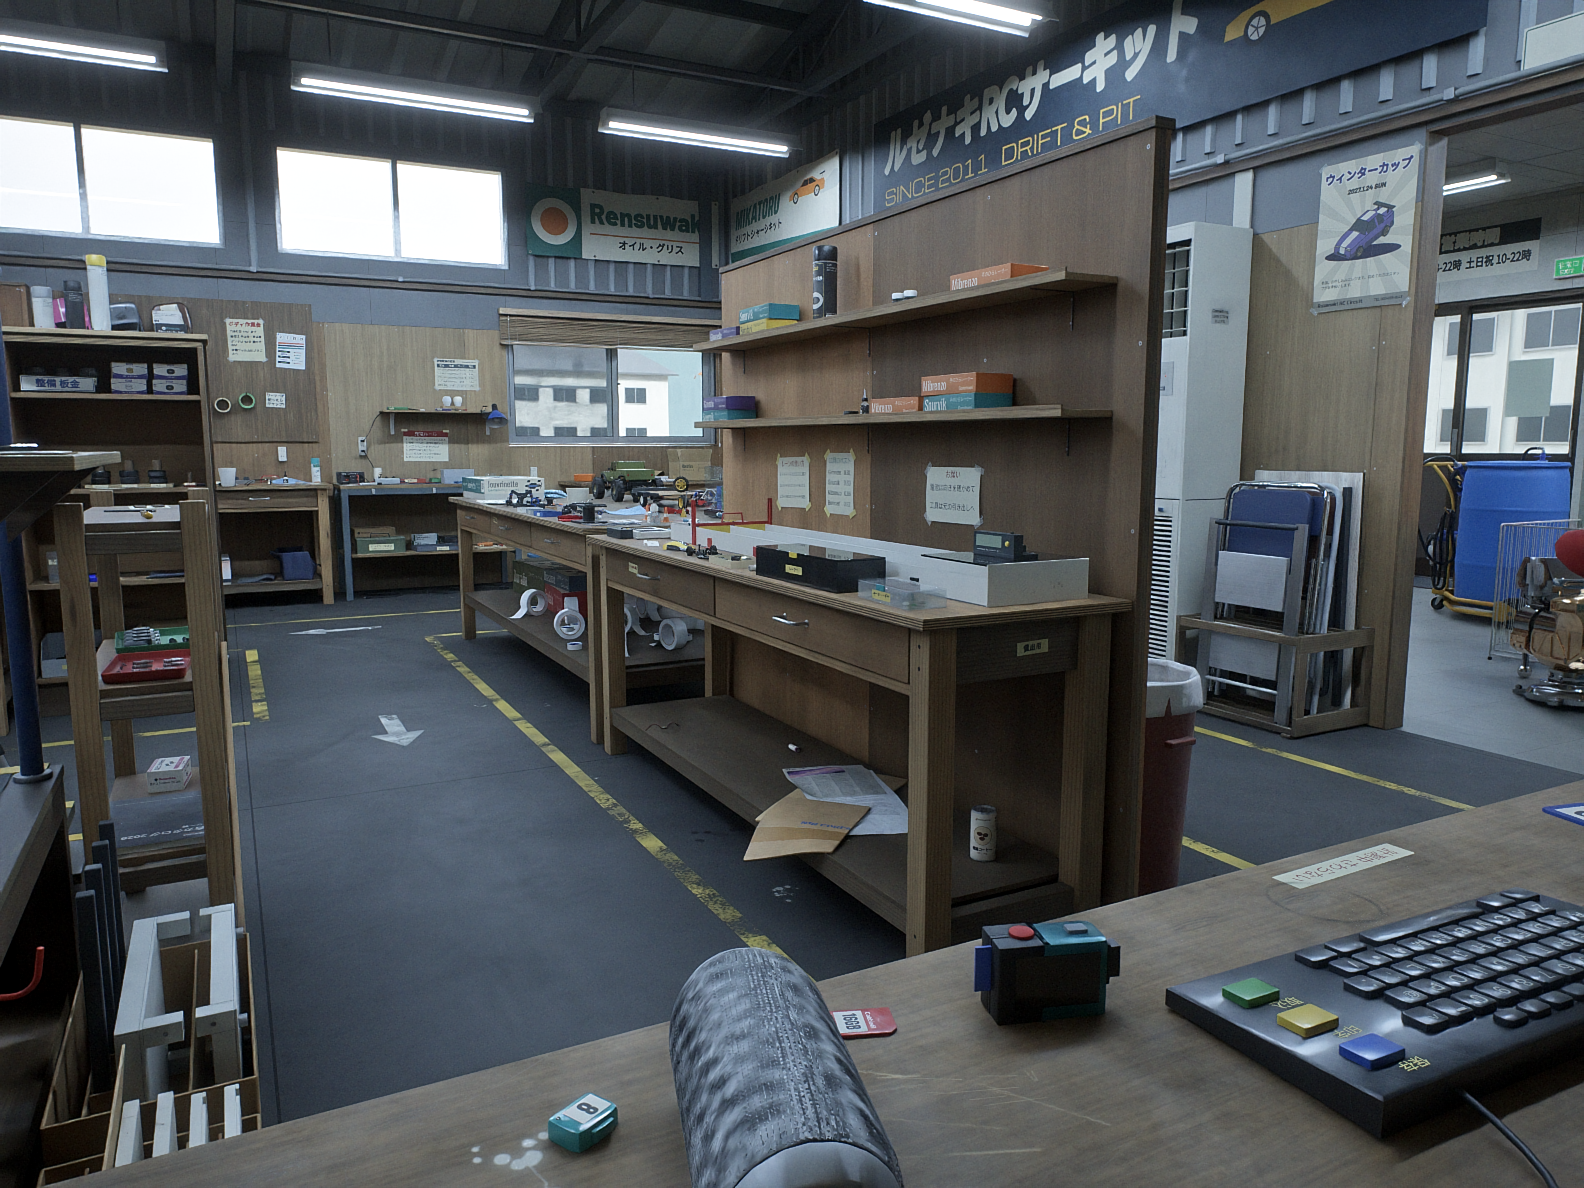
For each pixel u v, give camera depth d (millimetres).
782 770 2853
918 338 2638
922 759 1922
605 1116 466
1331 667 3976
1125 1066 518
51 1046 1773
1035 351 2266
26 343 3943
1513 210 7563
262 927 2290
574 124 7814
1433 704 4236
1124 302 2037
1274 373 4166
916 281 2630
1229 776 3323
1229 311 4184
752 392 3472
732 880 2535
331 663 5039
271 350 7066
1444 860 773
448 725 3930
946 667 1905
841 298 2947
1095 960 558
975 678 1969
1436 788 3206
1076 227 2137
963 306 2390
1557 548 735
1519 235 7535
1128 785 2109
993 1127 472
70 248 6513
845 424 2827
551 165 7764
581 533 3557
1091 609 2008
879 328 2789
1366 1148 458
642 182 8097
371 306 7328
